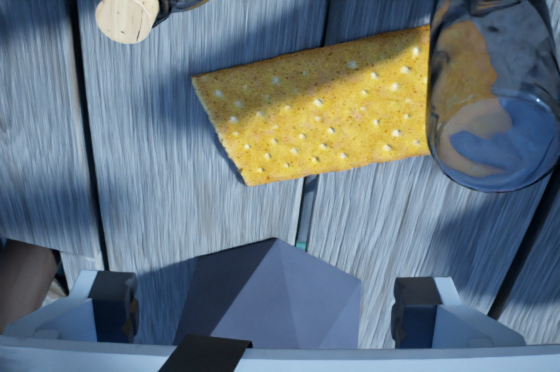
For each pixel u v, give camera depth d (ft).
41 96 1.158
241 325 1.181
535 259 1.223
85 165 1.270
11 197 1.351
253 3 0.978
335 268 1.309
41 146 1.239
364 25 0.973
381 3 0.945
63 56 1.093
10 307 1.379
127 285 0.622
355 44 0.986
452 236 1.219
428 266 1.280
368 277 1.327
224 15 0.999
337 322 1.233
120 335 0.614
